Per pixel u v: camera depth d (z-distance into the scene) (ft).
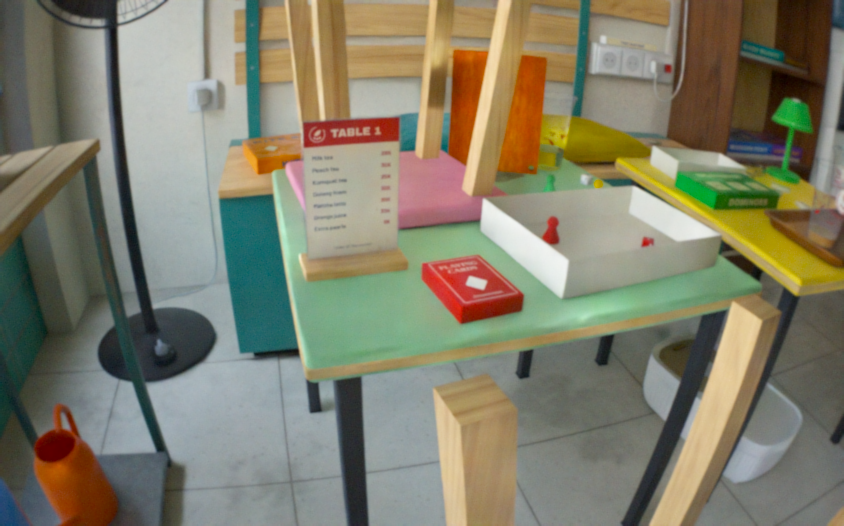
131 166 4.398
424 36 4.593
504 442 0.847
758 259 2.306
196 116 4.383
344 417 1.714
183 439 3.282
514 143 2.971
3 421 3.025
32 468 2.618
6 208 1.383
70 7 2.642
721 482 3.032
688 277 1.986
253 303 3.850
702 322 2.151
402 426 3.567
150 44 3.956
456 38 4.670
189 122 4.388
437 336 1.591
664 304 1.805
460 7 4.458
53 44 3.631
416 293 1.806
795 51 5.123
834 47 4.796
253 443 3.327
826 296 5.370
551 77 4.981
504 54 2.086
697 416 1.262
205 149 4.453
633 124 5.540
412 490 3.073
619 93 5.326
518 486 3.112
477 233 2.261
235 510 2.821
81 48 3.752
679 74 5.269
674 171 3.178
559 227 2.335
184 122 4.374
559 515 2.901
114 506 2.470
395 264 1.918
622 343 4.496
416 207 2.257
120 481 2.699
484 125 2.251
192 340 4.160
